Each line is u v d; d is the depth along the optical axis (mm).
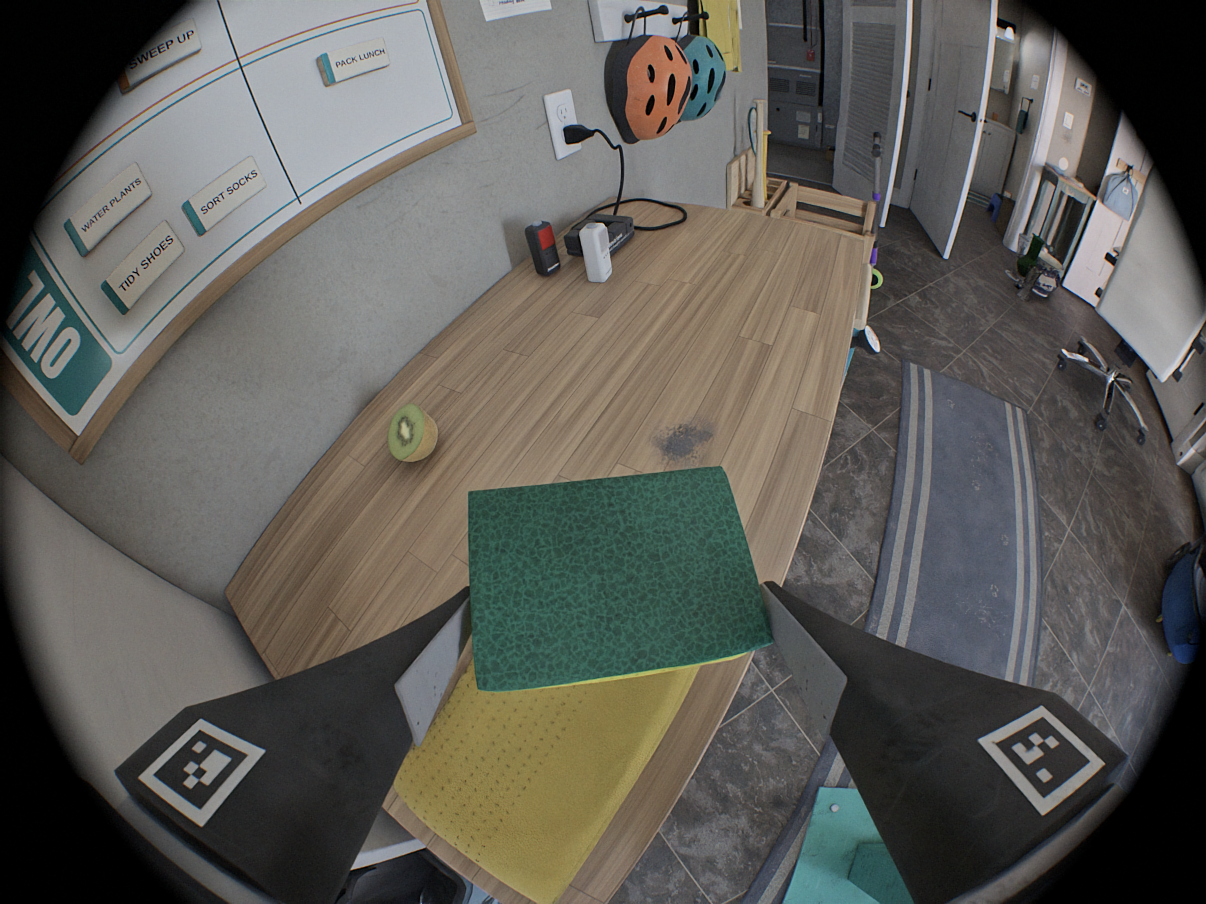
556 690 241
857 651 72
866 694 59
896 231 2117
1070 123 973
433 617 97
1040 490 1005
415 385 467
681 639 103
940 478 1121
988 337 1470
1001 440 1149
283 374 352
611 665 98
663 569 113
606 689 237
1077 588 773
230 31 123
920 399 1314
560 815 191
